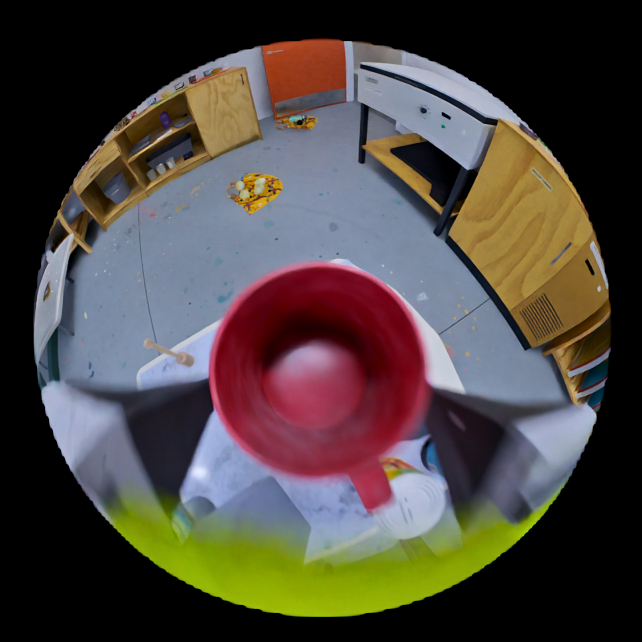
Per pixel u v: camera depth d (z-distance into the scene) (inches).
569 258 25.48
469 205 42.18
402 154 57.68
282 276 3.72
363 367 7.11
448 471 2.54
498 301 48.99
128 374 49.34
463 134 31.11
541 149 19.43
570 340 35.20
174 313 53.93
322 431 6.19
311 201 63.03
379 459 3.14
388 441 3.43
